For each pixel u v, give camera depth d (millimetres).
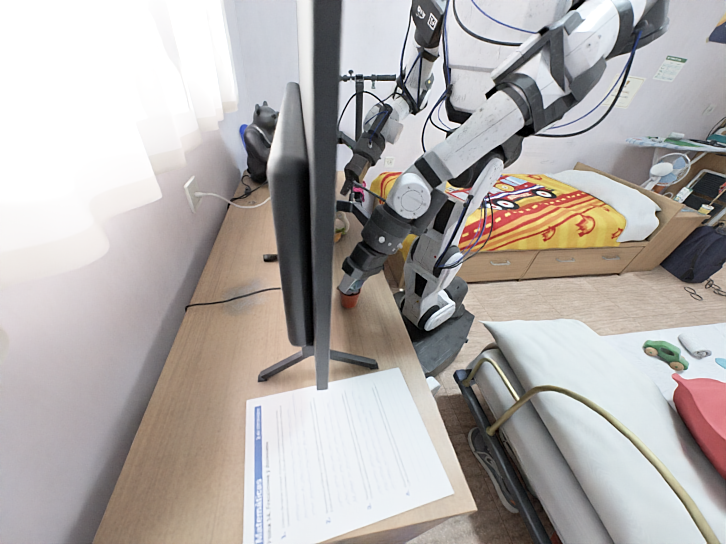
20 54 247
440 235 992
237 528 348
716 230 1940
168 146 481
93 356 396
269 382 504
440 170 519
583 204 1899
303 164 269
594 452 620
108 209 352
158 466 393
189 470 392
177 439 421
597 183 2005
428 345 1283
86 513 369
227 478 388
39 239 248
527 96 397
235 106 974
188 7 594
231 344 562
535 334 863
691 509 419
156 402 462
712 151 2171
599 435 631
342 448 427
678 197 2001
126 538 333
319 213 232
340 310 657
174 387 484
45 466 316
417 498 384
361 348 577
